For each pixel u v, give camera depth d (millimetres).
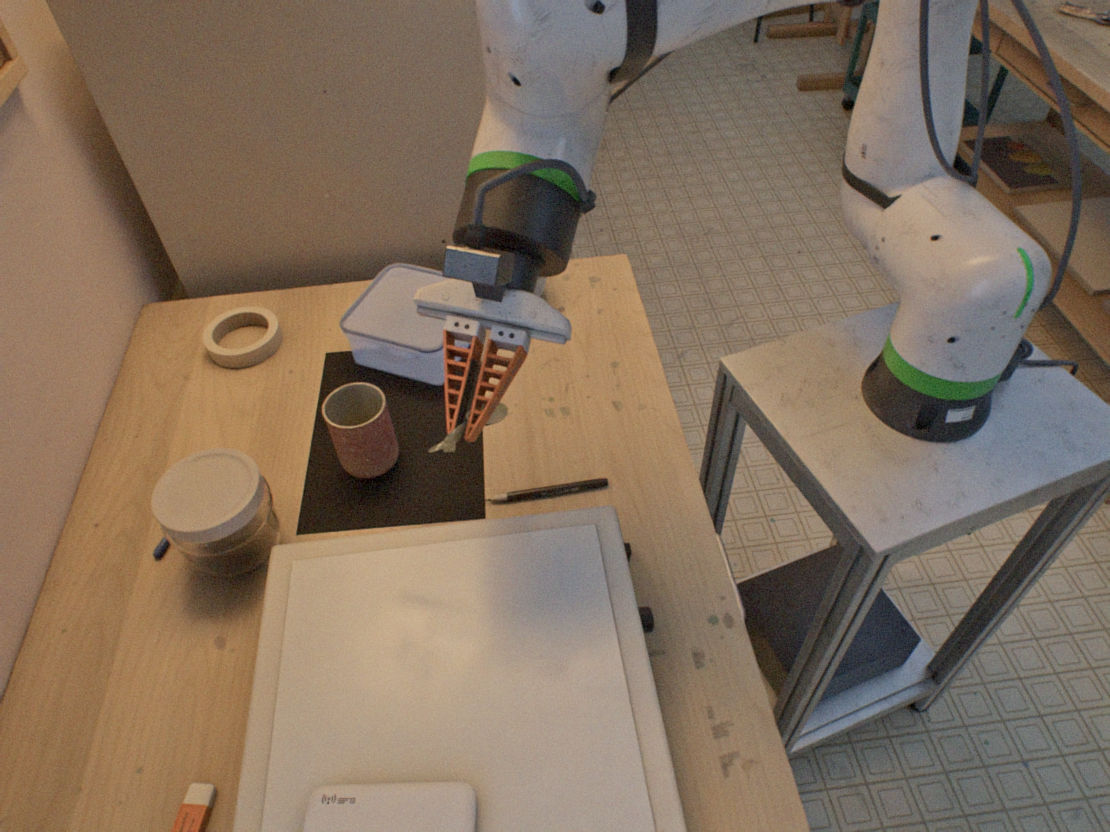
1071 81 1775
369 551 765
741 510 1900
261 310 1084
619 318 1083
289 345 1069
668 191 2856
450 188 1117
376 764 629
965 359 874
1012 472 927
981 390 915
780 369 1057
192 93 976
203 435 963
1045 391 1013
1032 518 1854
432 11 940
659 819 596
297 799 613
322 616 719
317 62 967
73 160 1001
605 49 534
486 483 898
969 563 1779
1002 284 802
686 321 2372
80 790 686
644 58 556
